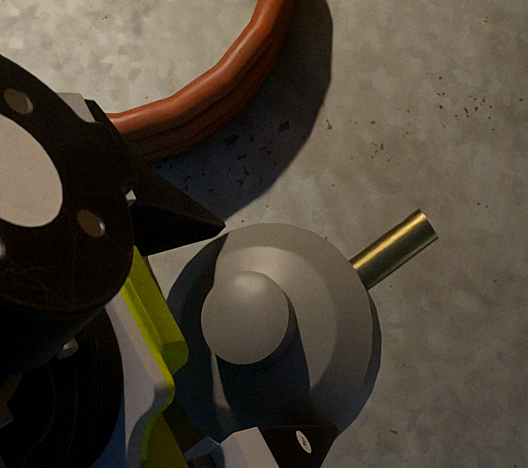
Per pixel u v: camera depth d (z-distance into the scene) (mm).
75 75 669
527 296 638
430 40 669
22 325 246
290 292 439
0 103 271
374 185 653
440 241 645
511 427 624
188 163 657
